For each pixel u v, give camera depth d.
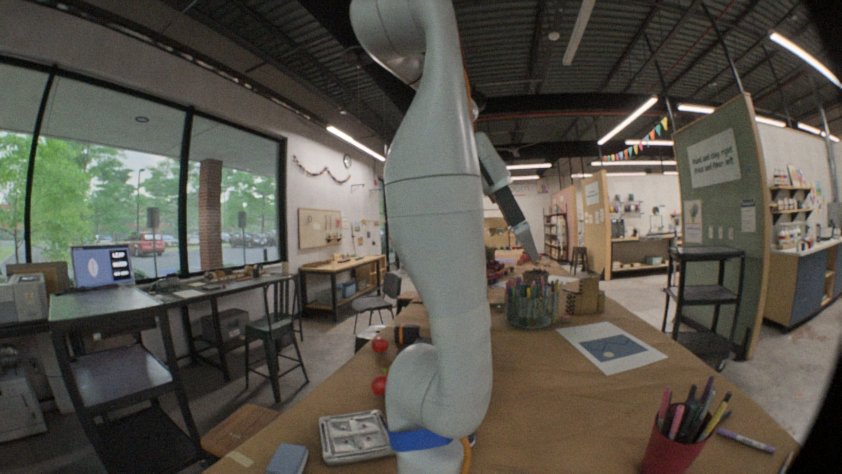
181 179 2.414
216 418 1.466
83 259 1.259
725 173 1.310
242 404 1.708
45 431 0.502
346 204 5.674
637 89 3.718
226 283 2.493
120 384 0.760
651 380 0.456
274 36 3.023
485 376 0.232
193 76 2.352
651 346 0.621
